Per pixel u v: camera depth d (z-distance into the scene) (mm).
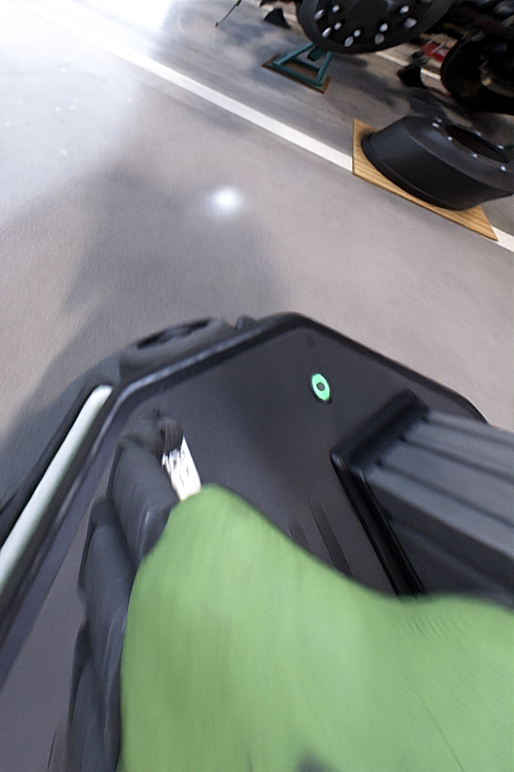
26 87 813
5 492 291
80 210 561
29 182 577
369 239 730
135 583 63
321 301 557
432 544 172
